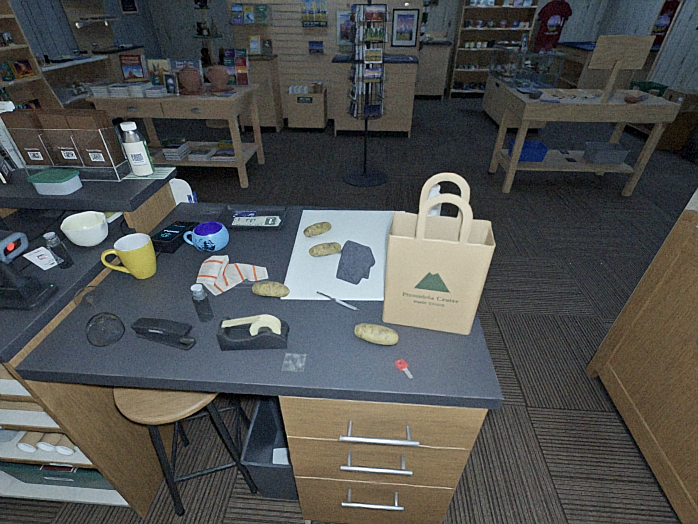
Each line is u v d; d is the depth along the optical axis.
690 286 1.174
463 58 6.629
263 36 4.605
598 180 3.625
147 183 1.171
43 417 0.953
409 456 0.871
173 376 0.750
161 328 0.788
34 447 1.056
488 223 0.775
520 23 6.070
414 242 0.724
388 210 1.345
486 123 5.318
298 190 3.437
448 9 6.232
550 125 5.231
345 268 0.981
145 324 0.807
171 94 3.067
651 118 2.906
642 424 1.335
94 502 1.211
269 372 0.758
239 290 0.973
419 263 0.752
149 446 1.269
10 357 0.759
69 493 1.231
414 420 0.777
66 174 1.107
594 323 2.017
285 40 4.625
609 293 2.224
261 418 1.305
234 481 1.354
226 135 4.848
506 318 2.049
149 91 3.036
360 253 1.006
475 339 0.832
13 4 4.096
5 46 3.581
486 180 3.627
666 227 2.872
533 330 1.974
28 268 0.969
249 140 4.673
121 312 0.904
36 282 0.864
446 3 6.188
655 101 2.932
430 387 0.728
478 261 0.720
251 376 0.750
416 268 0.761
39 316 0.822
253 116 3.686
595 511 1.274
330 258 1.093
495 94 5.169
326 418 0.797
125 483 1.148
